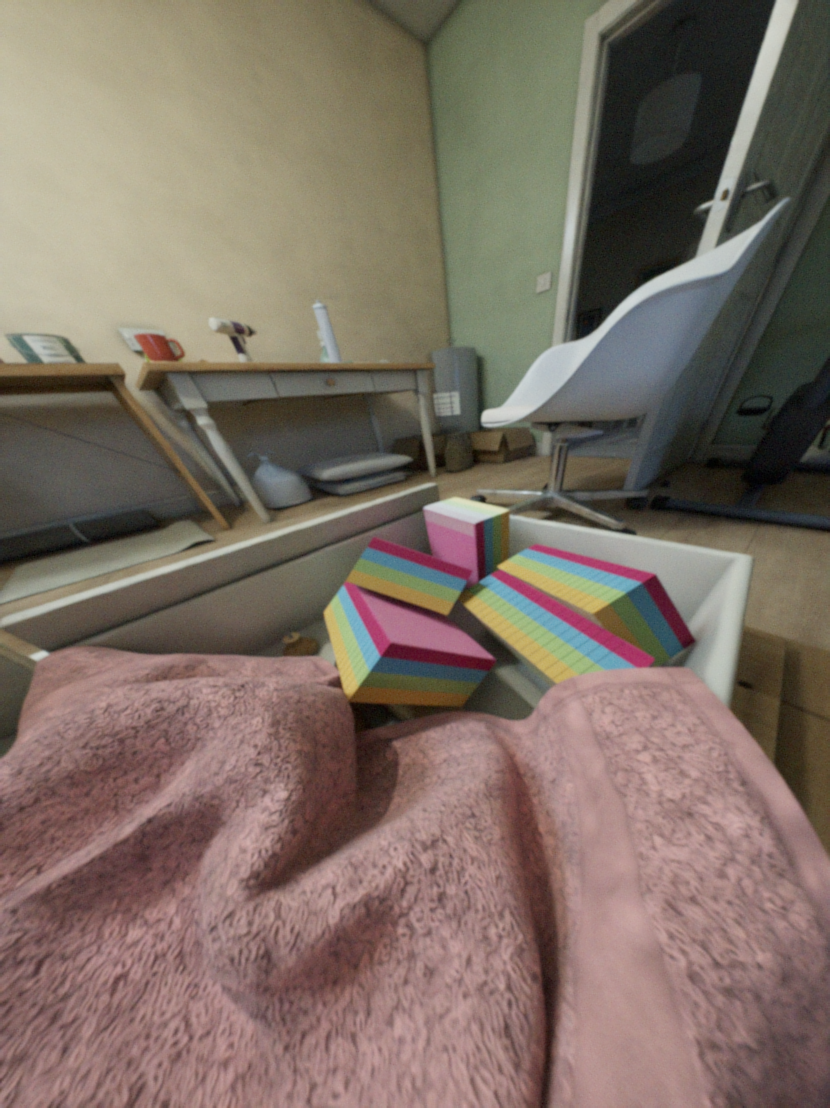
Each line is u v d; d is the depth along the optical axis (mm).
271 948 62
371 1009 65
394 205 1652
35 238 1027
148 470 1464
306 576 281
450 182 1700
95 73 973
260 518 1446
